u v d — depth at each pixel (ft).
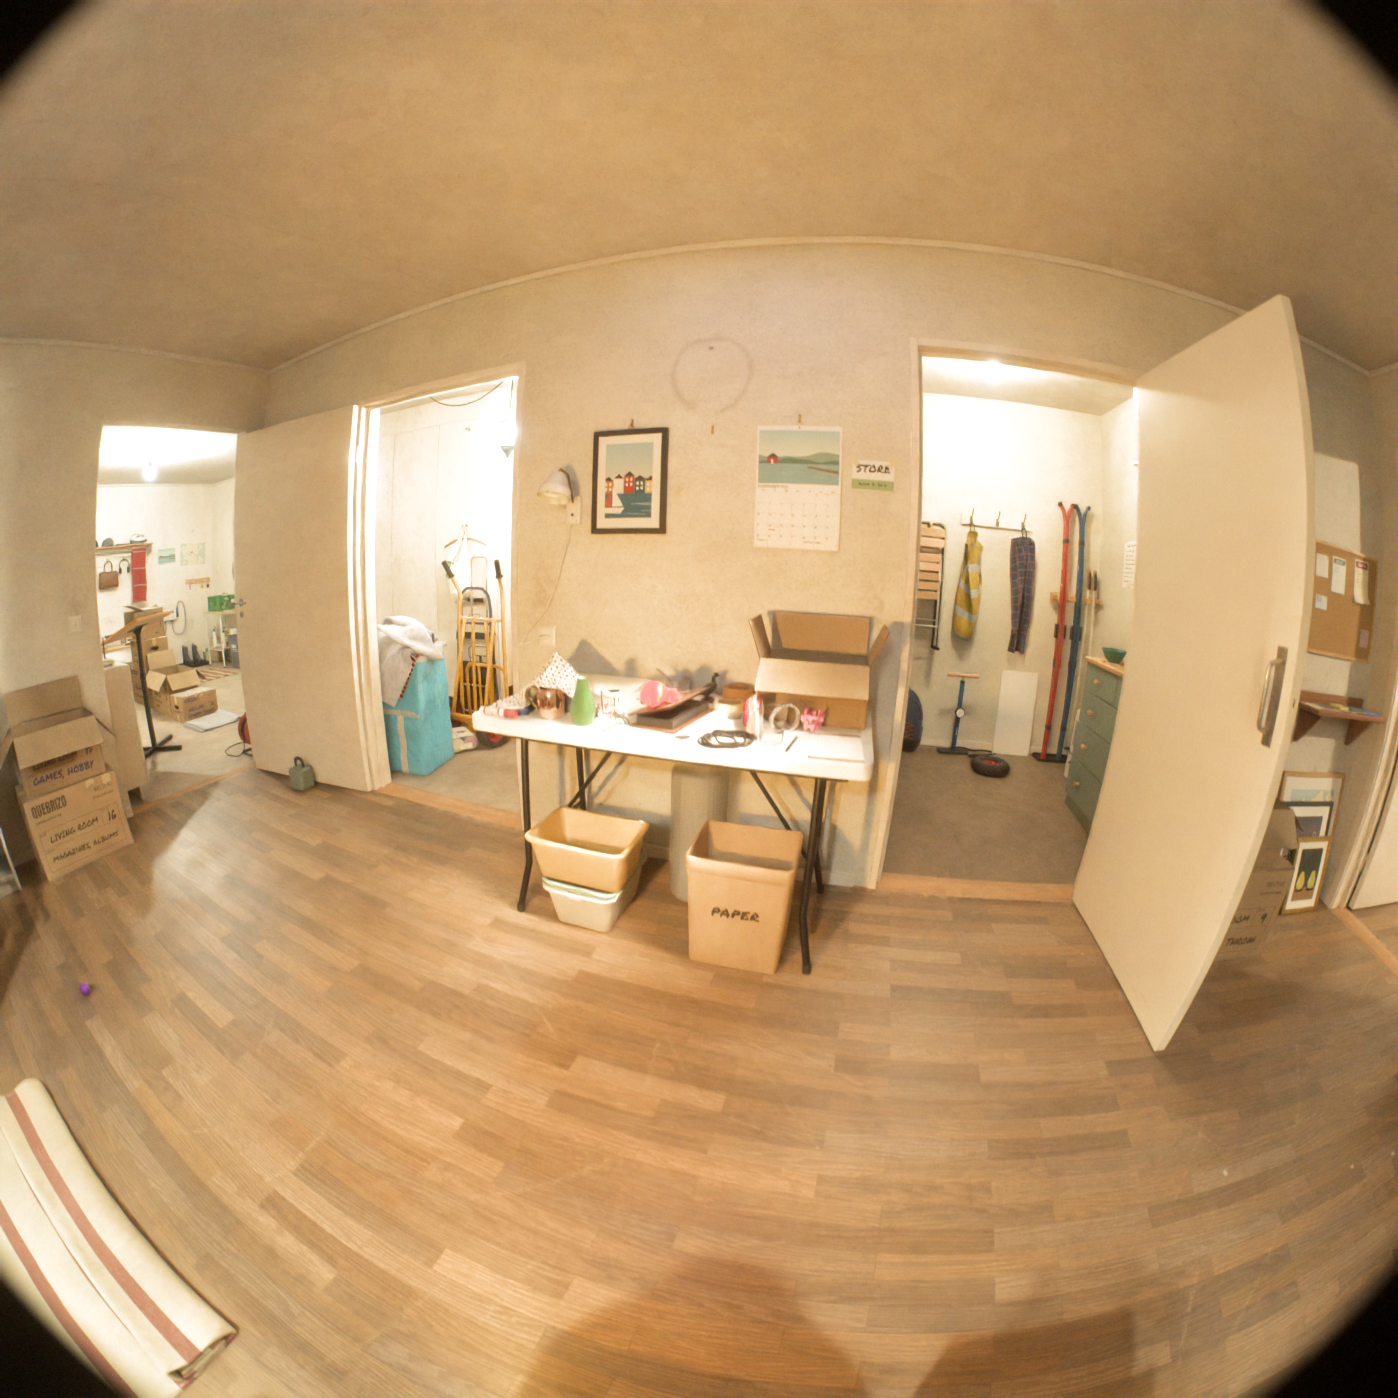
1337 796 4.436
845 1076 3.868
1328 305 2.573
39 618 4.490
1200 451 3.676
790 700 5.641
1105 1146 2.554
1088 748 8.248
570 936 5.750
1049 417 10.434
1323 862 4.365
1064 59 1.665
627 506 6.728
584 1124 3.350
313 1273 1.496
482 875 6.800
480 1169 2.782
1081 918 5.686
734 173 4.241
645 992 4.949
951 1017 4.432
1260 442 2.737
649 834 7.591
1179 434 4.006
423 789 9.266
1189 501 3.994
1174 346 4.427
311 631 8.347
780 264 5.647
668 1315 1.818
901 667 6.222
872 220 4.866
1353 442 3.567
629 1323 1.741
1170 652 4.472
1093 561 10.795
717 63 2.604
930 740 12.646
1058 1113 3.041
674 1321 1.775
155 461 12.383
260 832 6.925
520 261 6.048
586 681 5.313
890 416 5.731
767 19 2.053
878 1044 4.205
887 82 2.587
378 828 7.682
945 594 11.979
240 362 7.358
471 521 12.722
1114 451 9.540
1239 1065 2.704
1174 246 3.416
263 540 8.141
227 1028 3.320
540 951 5.440
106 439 8.648
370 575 8.551
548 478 6.321
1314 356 3.534
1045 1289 1.542
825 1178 2.878
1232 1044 2.988
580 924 5.924
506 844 7.671
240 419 7.870
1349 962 3.074
